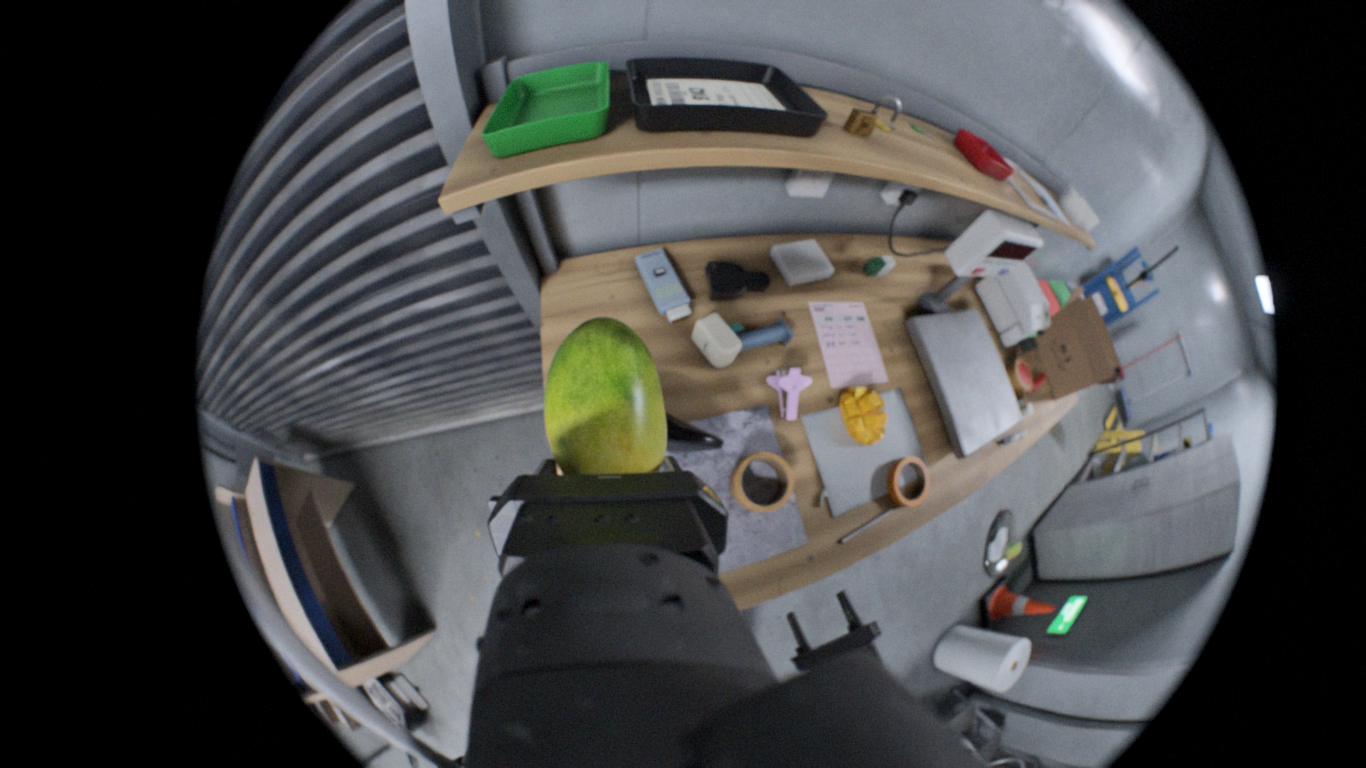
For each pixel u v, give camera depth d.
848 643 0.311
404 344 0.584
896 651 1.193
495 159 0.211
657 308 0.624
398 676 0.529
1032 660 0.779
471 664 0.780
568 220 0.566
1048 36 0.178
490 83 0.222
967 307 0.856
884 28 0.293
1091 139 0.440
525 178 0.216
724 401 0.598
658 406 0.210
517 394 1.112
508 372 0.953
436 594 0.869
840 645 0.310
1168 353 1.604
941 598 1.334
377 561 0.796
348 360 0.493
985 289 0.856
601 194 0.538
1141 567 0.603
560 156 0.222
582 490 0.137
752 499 0.545
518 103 0.243
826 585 1.282
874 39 0.317
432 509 1.015
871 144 0.331
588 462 0.181
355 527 0.802
